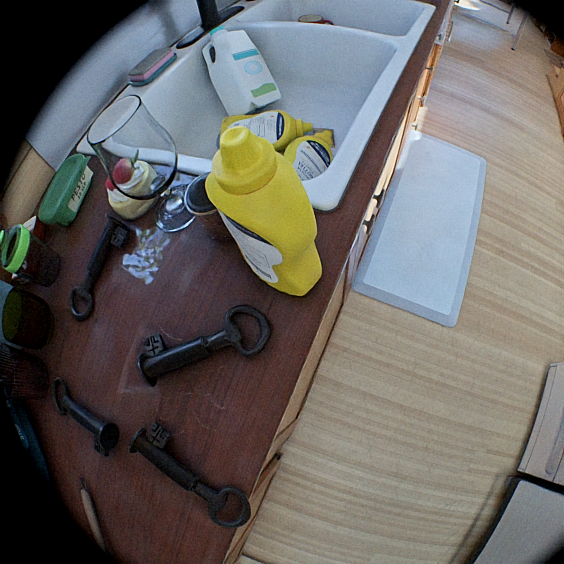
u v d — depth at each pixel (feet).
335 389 3.863
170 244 1.136
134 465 0.893
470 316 4.099
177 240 1.140
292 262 0.818
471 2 8.046
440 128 5.062
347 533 3.289
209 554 0.797
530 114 5.398
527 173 4.832
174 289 1.085
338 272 1.108
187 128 1.975
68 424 0.916
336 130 2.053
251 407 0.973
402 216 4.474
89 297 1.043
